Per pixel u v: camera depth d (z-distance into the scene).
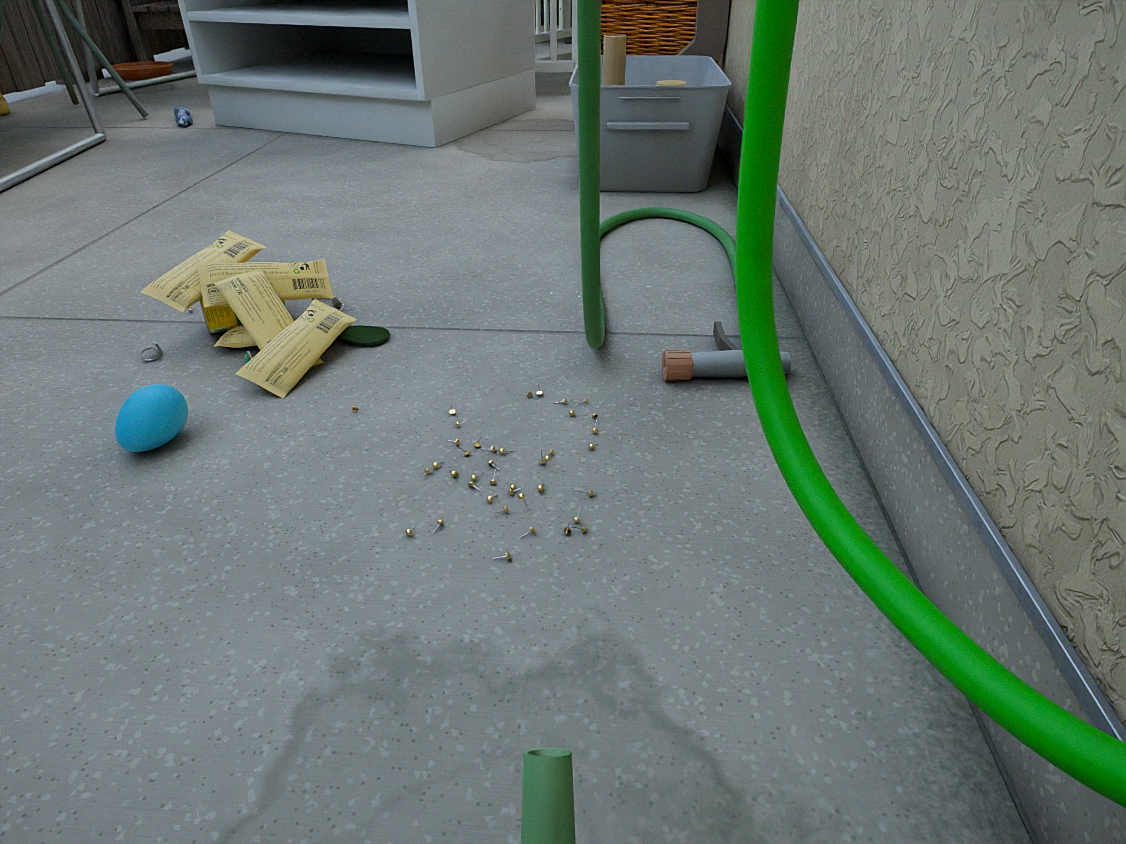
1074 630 0.401
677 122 1.435
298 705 0.505
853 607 0.574
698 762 0.467
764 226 0.373
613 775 0.460
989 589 0.487
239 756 0.474
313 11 1.935
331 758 0.472
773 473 0.720
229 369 0.908
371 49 2.457
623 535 0.647
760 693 0.509
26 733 0.489
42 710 0.504
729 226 1.346
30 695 0.514
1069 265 0.417
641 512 0.673
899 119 0.677
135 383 0.881
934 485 0.574
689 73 1.783
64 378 0.893
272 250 1.263
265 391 0.862
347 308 1.058
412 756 0.472
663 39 1.987
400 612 0.575
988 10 0.520
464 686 0.517
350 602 0.584
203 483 0.715
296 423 0.804
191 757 0.473
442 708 0.502
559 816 0.231
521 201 1.489
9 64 2.504
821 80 0.943
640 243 1.275
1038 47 0.456
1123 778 0.230
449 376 0.888
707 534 0.647
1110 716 0.366
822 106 0.934
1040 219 0.447
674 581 0.600
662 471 0.724
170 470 0.734
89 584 0.603
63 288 1.130
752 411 0.815
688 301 1.067
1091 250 0.398
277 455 0.754
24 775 0.464
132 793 0.454
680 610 0.573
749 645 0.544
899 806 0.442
